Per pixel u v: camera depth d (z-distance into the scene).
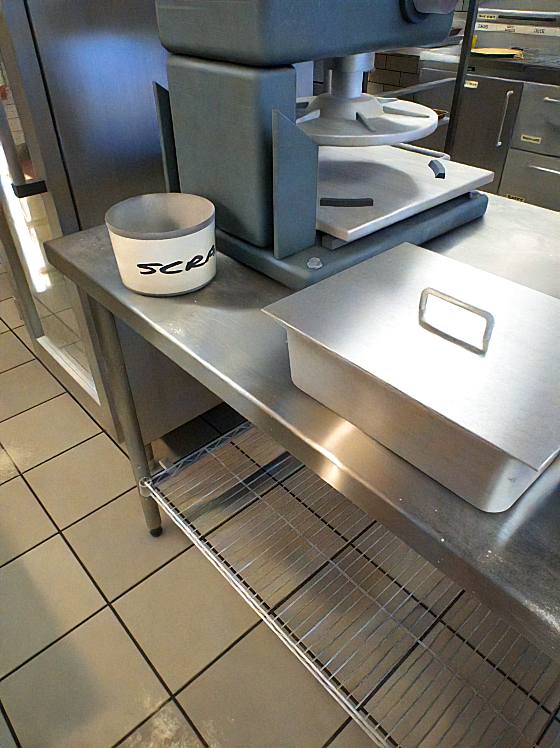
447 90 3.068
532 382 0.484
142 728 1.144
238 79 0.718
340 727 1.144
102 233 1.020
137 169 1.191
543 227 1.024
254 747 1.115
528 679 1.215
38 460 1.773
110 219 0.830
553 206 2.899
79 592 1.397
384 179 1.005
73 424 1.911
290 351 0.613
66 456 1.786
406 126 0.894
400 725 1.145
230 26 0.687
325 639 1.294
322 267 0.802
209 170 0.855
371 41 0.779
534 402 0.462
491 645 1.277
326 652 1.269
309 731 1.138
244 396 0.640
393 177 1.014
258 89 0.706
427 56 3.063
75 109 1.045
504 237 0.988
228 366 0.679
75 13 0.969
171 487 1.676
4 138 1.007
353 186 0.975
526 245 0.960
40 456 1.787
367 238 0.883
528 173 2.925
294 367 0.621
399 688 1.204
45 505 1.624
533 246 0.956
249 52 0.683
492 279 0.641
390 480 0.527
